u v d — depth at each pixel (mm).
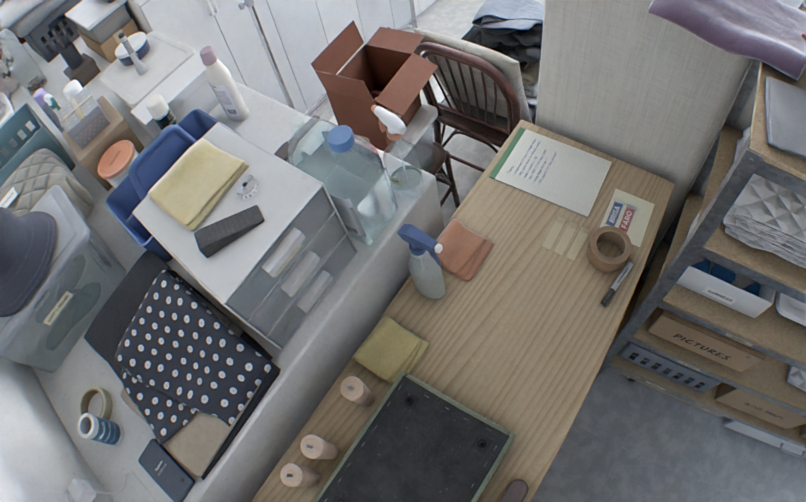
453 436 806
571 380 947
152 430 659
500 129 1852
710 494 1401
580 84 1233
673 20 855
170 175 753
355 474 754
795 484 1363
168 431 658
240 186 740
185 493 620
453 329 1028
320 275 846
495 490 806
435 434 808
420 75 1450
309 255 782
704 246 856
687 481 1446
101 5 1421
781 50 719
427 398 853
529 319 1039
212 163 782
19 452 465
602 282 1089
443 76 1722
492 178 1285
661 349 1292
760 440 1486
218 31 1832
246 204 734
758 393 1186
